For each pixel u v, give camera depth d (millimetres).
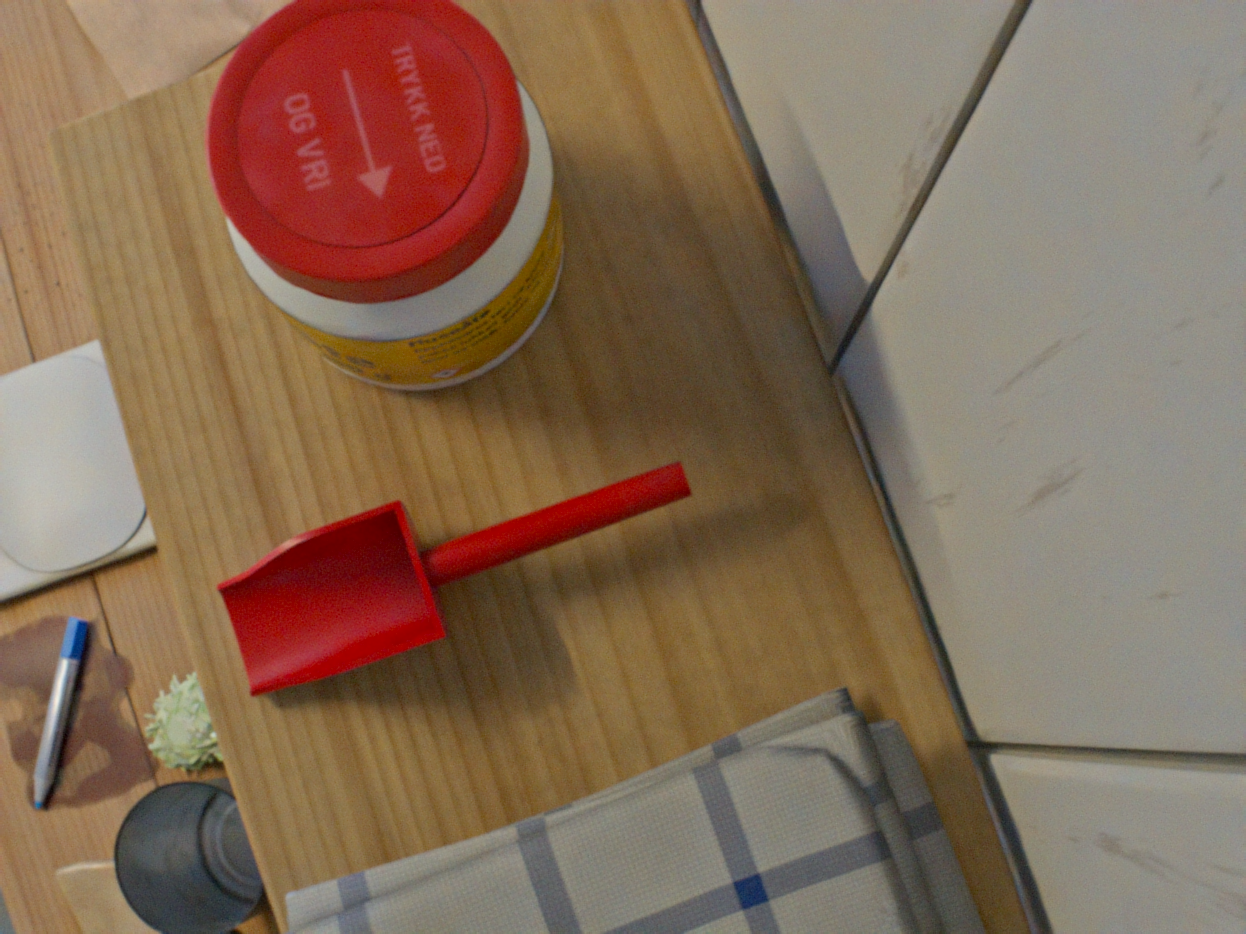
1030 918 462
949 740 449
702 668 453
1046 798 393
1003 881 444
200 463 462
